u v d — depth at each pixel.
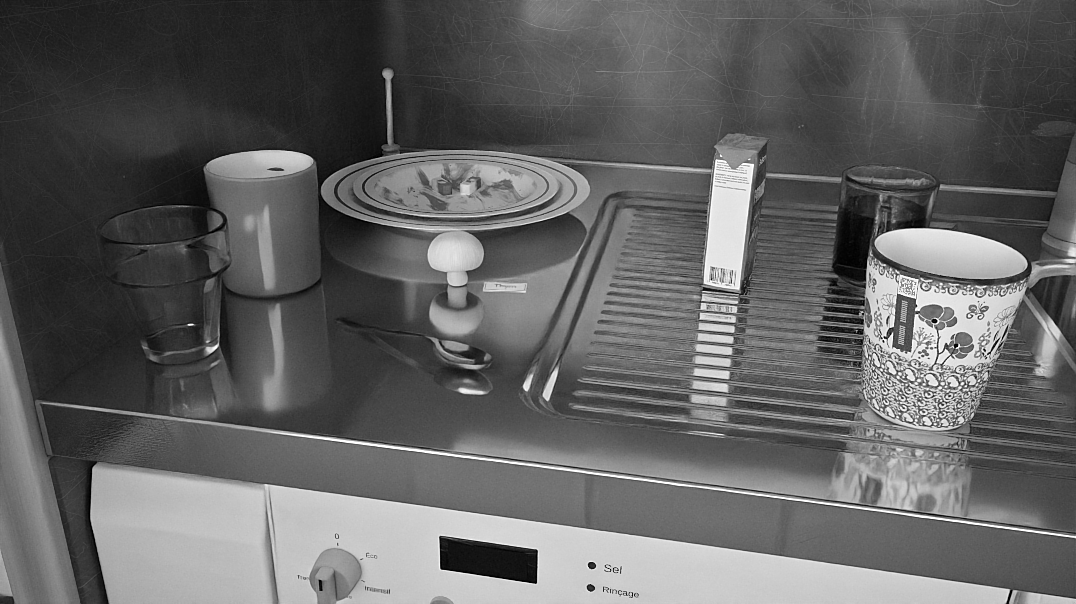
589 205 0.925
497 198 0.902
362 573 0.591
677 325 0.696
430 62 1.060
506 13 1.021
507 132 1.075
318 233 0.720
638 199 0.964
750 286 0.767
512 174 0.944
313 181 0.697
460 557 0.568
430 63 1.060
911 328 0.532
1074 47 0.925
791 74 0.987
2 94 0.514
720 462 0.513
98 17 0.586
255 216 0.673
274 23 0.813
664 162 1.053
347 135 0.998
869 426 0.568
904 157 0.999
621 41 1.008
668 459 0.514
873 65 0.968
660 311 0.719
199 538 0.607
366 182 0.898
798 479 0.499
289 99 0.855
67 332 0.585
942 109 0.972
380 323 0.668
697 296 0.747
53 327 0.572
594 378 0.615
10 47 0.517
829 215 0.930
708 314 0.715
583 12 1.004
